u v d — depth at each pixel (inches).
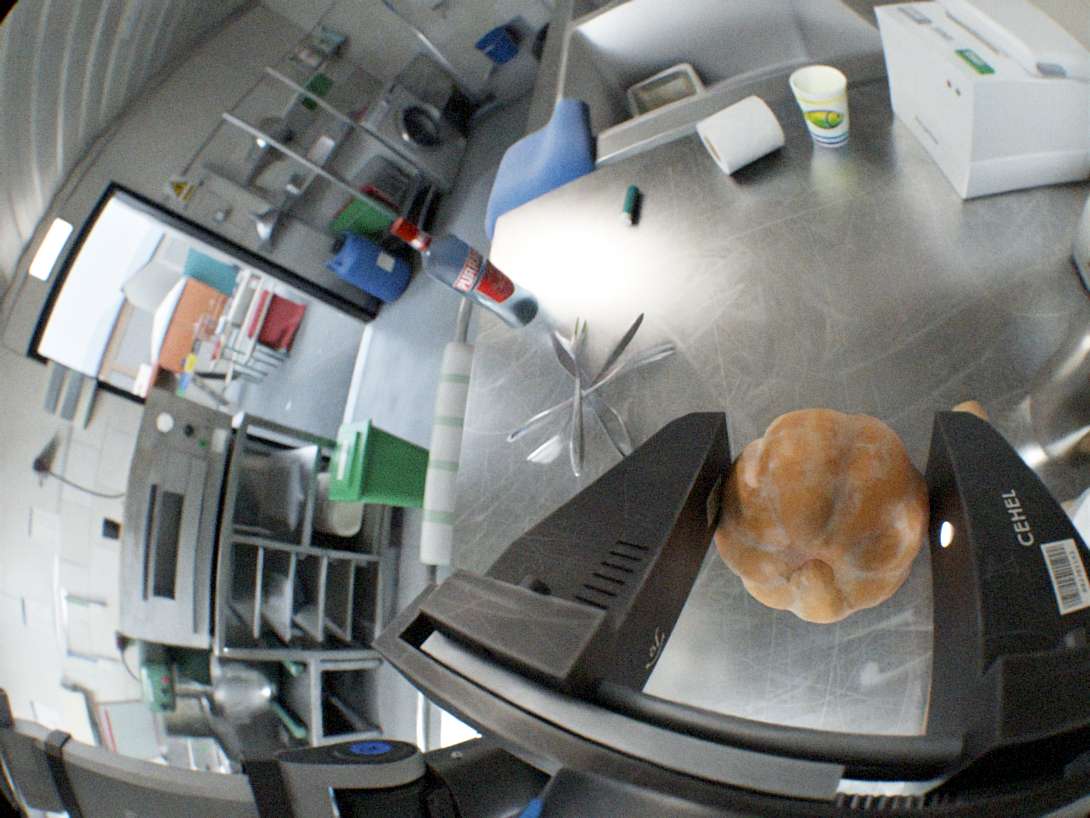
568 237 15.78
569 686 2.02
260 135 60.40
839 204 9.45
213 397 207.32
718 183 12.25
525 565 3.29
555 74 23.91
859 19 10.66
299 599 62.47
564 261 15.47
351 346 113.49
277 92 80.37
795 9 18.94
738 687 7.73
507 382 15.28
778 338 9.81
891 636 6.07
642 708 2.06
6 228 17.79
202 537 43.06
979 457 2.23
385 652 2.71
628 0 23.05
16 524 25.71
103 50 18.24
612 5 24.17
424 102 101.23
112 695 33.42
